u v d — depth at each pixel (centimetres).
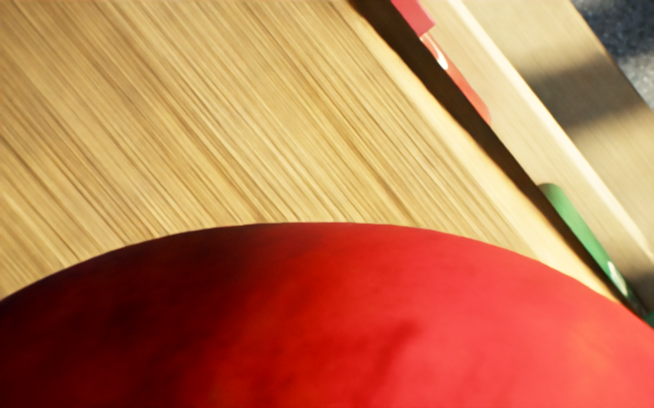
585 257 37.2
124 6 33.4
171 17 33.4
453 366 9.3
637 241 73.8
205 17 33.4
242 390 9.2
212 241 10.9
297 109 33.8
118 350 9.6
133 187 34.6
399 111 33.6
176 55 33.7
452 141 33.8
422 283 10.0
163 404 9.2
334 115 33.8
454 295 9.9
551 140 72.8
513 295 10.1
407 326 9.5
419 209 34.2
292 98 33.7
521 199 35.3
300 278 10.1
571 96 111.0
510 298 10.1
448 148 33.8
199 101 33.9
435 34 71.8
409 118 33.6
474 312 9.8
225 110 33.9
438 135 33.7
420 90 33.7
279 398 9.1
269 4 33.2
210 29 33.4
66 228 35.0
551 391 9.3
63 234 35.0
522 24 109.8
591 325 10.2
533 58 110.4
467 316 9.7
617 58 124.2
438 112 33.8
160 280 10.3
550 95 111.1
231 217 34.6
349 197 34.2
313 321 9.6
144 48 33.7
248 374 9.3
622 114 111.0
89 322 10.0
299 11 33.2
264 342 9.5
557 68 110.5
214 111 33.9
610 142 111.7
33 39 33.8
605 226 73.7
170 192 34.6
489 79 72.2
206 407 9.1
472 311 9.8
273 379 9.2
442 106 34.4
